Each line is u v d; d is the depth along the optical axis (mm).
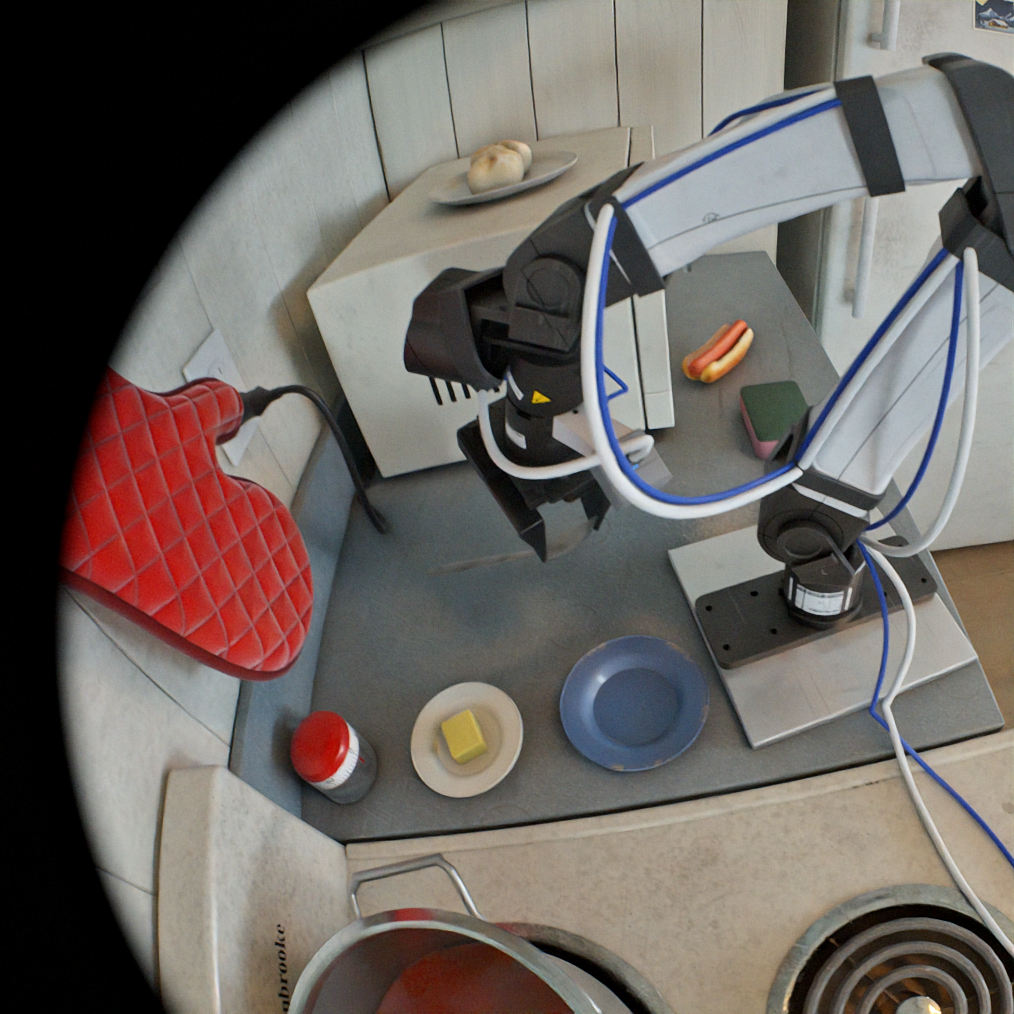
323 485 544
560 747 475
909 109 200
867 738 489
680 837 445
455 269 311
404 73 522
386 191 685
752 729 480
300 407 515
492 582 561
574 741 464
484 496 623
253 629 281
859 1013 364
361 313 453
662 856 436
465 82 579
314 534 521
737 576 559
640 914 412
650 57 635
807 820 456
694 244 270
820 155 229
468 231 445
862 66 668
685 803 456
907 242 965
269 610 301
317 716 409
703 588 551
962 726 496
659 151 782
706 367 698
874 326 1112
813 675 507
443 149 664
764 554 574
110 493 163
